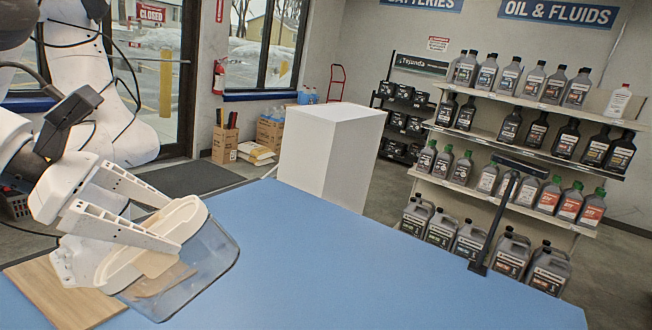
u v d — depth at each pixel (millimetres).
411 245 1284
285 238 1178
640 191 4042
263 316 836
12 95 2430
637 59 3832
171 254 402
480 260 1185
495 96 2221
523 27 4324
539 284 2298
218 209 1283
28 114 2474
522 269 2345
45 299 758
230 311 832
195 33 3465
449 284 1095
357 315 895
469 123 2436
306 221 1315
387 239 1295
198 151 3929
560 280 2224
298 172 2136
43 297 762
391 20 5164
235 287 912
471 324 939
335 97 5918
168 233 396
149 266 394
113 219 364
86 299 777
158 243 384
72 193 361
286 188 1571
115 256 442
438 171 2539
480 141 2331
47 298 761
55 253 833
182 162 3772
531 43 4313
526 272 2467
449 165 2516
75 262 789
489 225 2808
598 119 1983
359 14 5405
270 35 4421
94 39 703
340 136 2040
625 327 2405
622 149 1965
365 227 1353
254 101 4449
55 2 639
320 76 5585
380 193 3938
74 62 704
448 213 2965
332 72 5292
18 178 337
